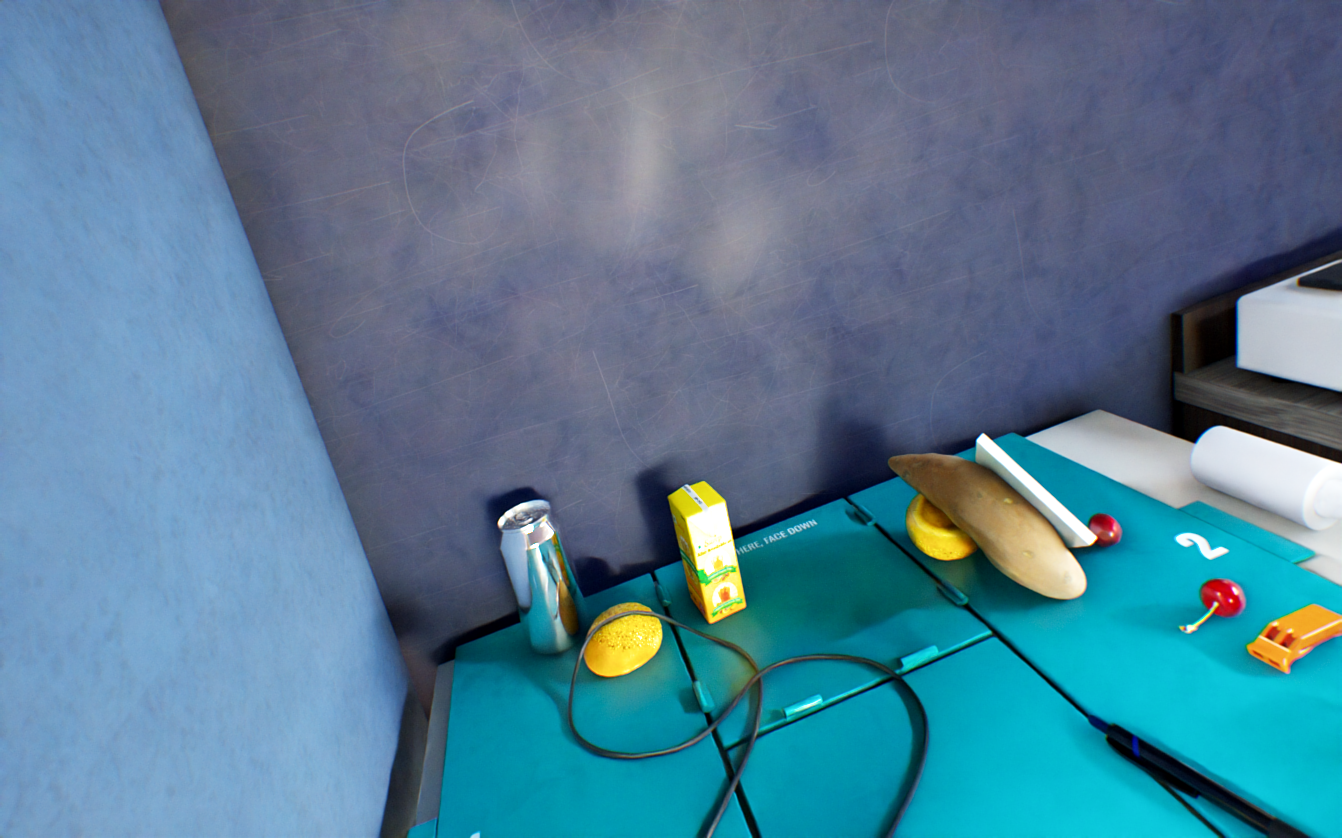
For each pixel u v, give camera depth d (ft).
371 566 2.424
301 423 2.153
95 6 1.593
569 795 1.739
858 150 2.465
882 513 2.493
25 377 1.079
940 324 2.686
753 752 1.706
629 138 2.291
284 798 1.486
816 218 2.487
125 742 1.081
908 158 2.511
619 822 1.629
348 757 1.848
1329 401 2.461
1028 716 1.589
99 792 1.005
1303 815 1.254
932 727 1.632
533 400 2.416
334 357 2.247
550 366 2.402
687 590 2.390
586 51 2.205
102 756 1.029
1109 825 1.328
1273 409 2.587
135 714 1.118
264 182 2.096
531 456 2.458
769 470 2.669
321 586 1.973
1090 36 2.555
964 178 2.574
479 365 2.350
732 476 2.642
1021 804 1.410
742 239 2.447
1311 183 2.909
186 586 1.344
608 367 2.446
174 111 1.856
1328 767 1.316
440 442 2.380
